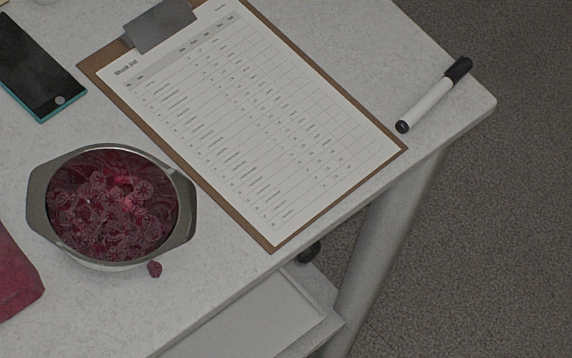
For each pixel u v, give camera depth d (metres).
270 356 2.275
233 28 1.918
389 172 1.845
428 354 2.593
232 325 2.291
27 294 1.657
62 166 1.698
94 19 1.892
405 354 2.586
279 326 2.304
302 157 1.830
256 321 2.302
